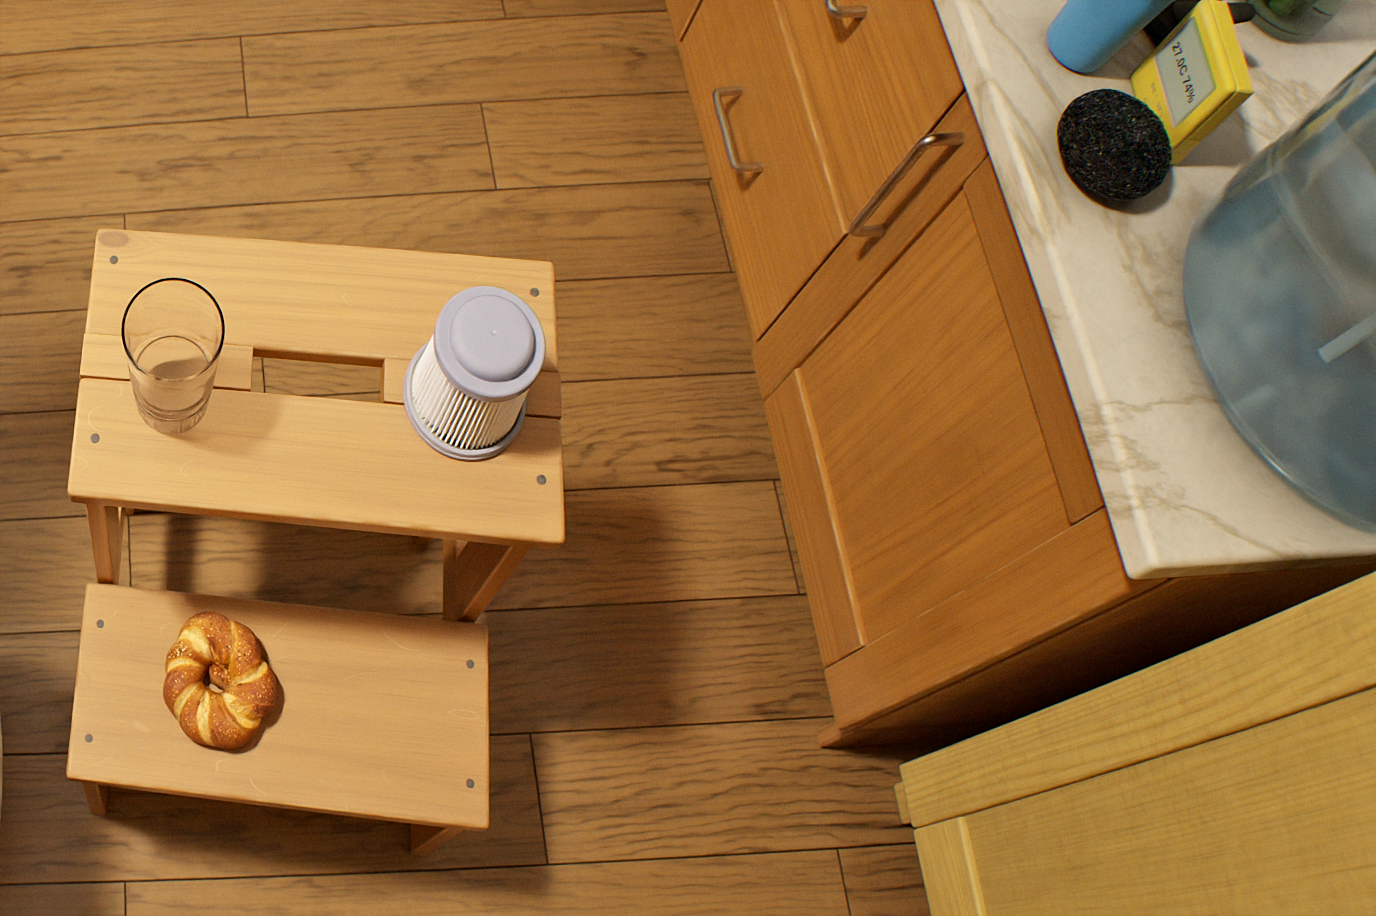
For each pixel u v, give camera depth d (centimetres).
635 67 155.2
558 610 131.7
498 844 123.9
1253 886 74.5
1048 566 86.2
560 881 122.0
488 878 122.9
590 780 125.1
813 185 117.1
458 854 124.0
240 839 126.8
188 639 108.3
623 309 143.4
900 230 102.9
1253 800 74.6
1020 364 89.2
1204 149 83.2
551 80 155.7
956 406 97.4
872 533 110.6
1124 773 86.7
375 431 91.6
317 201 152.6
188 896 125.3
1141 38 87.0
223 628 107.6
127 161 157.5
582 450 137.7
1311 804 69.9
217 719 104.8
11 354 149.3
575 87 155.0
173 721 108.6
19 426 145.8
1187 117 79.4
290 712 107.9
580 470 136.9
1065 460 83.9
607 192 149.1
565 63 156.4
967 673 97.5
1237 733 75.9
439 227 149.6
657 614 130.4
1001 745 100.4
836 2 110.7
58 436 144.9
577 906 121.0
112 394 94.8
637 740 126.0
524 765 126.4
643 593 131.3
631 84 154.3
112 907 125.7
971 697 105.0
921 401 102.2
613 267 145.4
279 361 145.4
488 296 84.1
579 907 120.9
